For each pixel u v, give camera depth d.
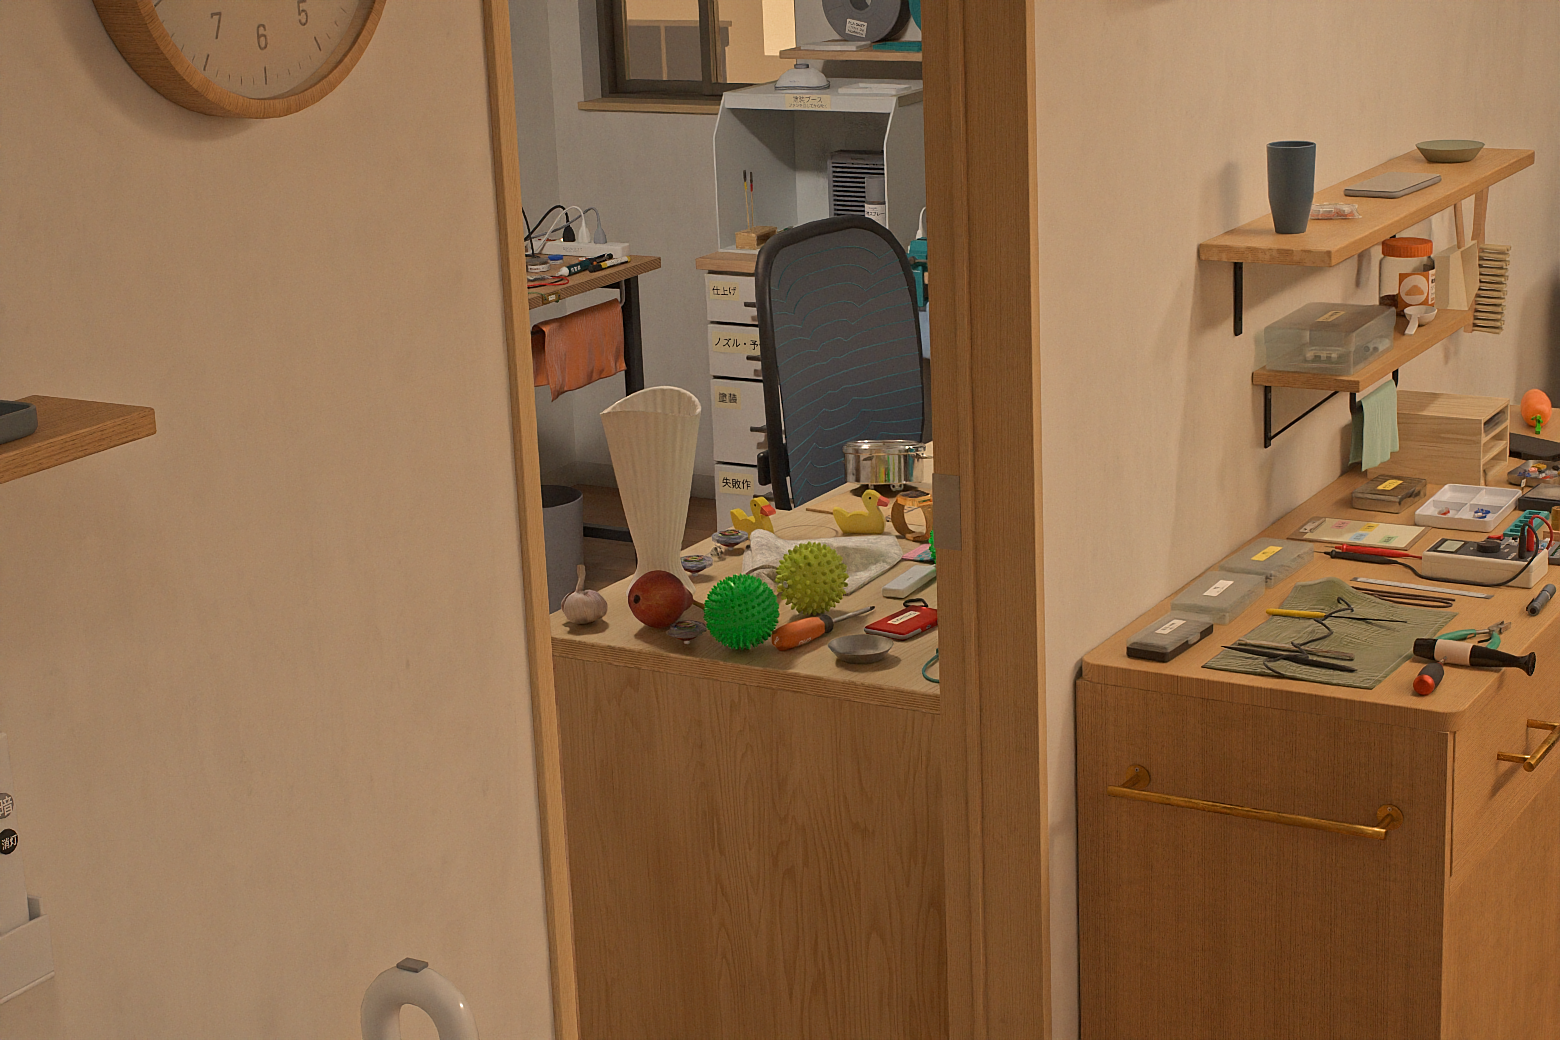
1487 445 3.593
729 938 3.269
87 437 1.510
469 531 1.981
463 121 1.926
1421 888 2.792
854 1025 3.207
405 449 1.908
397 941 1.957
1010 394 2.775
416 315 1.903
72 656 1.650
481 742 2.020
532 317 6.699
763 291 4.241
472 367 1.965
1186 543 3.182
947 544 2.857
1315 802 2.828
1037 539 2.807
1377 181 3.431
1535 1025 3.175
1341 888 2.838
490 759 2.032
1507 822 2.964
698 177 6.526
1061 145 2.779
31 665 1.622
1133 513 3.037
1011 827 2.906
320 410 1.825
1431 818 2.767
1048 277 2.784
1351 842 2.819
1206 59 3.086
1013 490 2.802
